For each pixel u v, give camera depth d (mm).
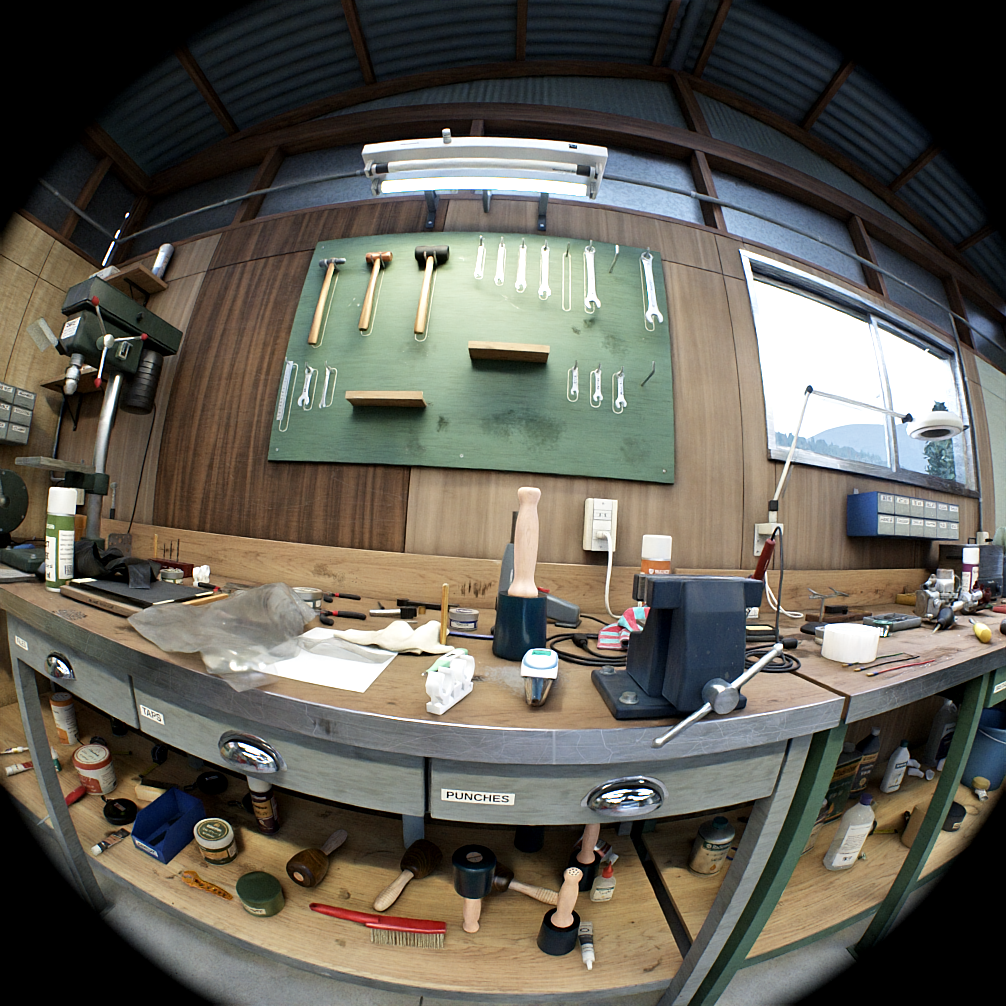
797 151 1228
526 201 1077
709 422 1034
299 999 368
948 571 610
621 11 889
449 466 1011
